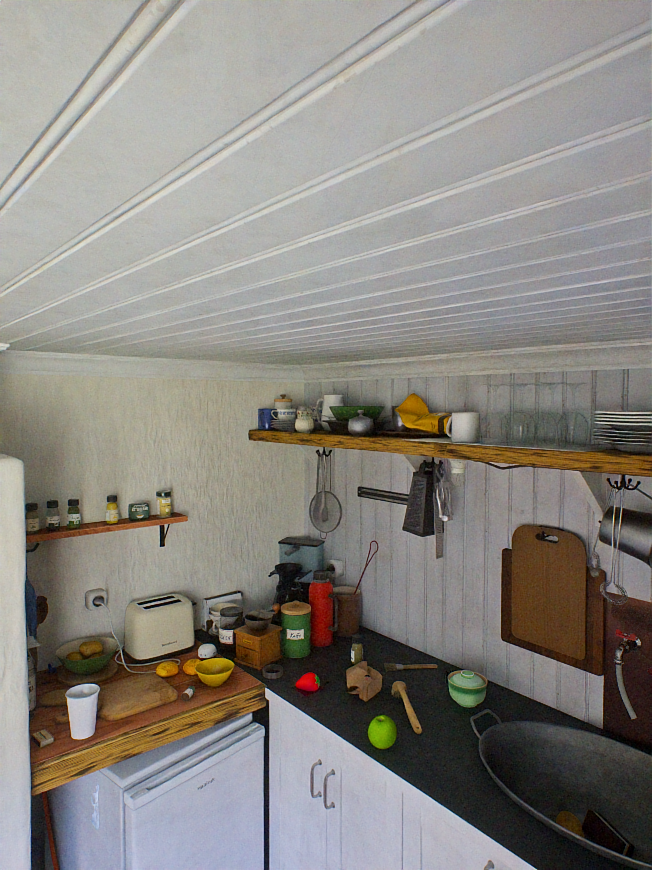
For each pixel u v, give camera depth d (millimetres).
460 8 257
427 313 1117
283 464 2708
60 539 2114
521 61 297
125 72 311
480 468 2021
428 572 2215
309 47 286
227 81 316
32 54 291
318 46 285
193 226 573
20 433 2019
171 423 2358
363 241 621
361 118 355
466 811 1376
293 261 709
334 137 380
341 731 1705
